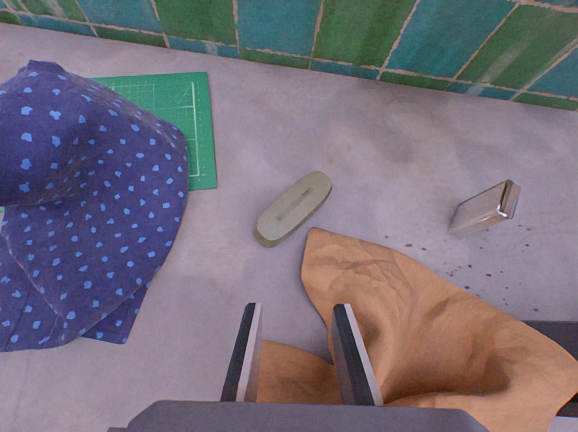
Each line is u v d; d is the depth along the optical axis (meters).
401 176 0.330
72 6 0.331
